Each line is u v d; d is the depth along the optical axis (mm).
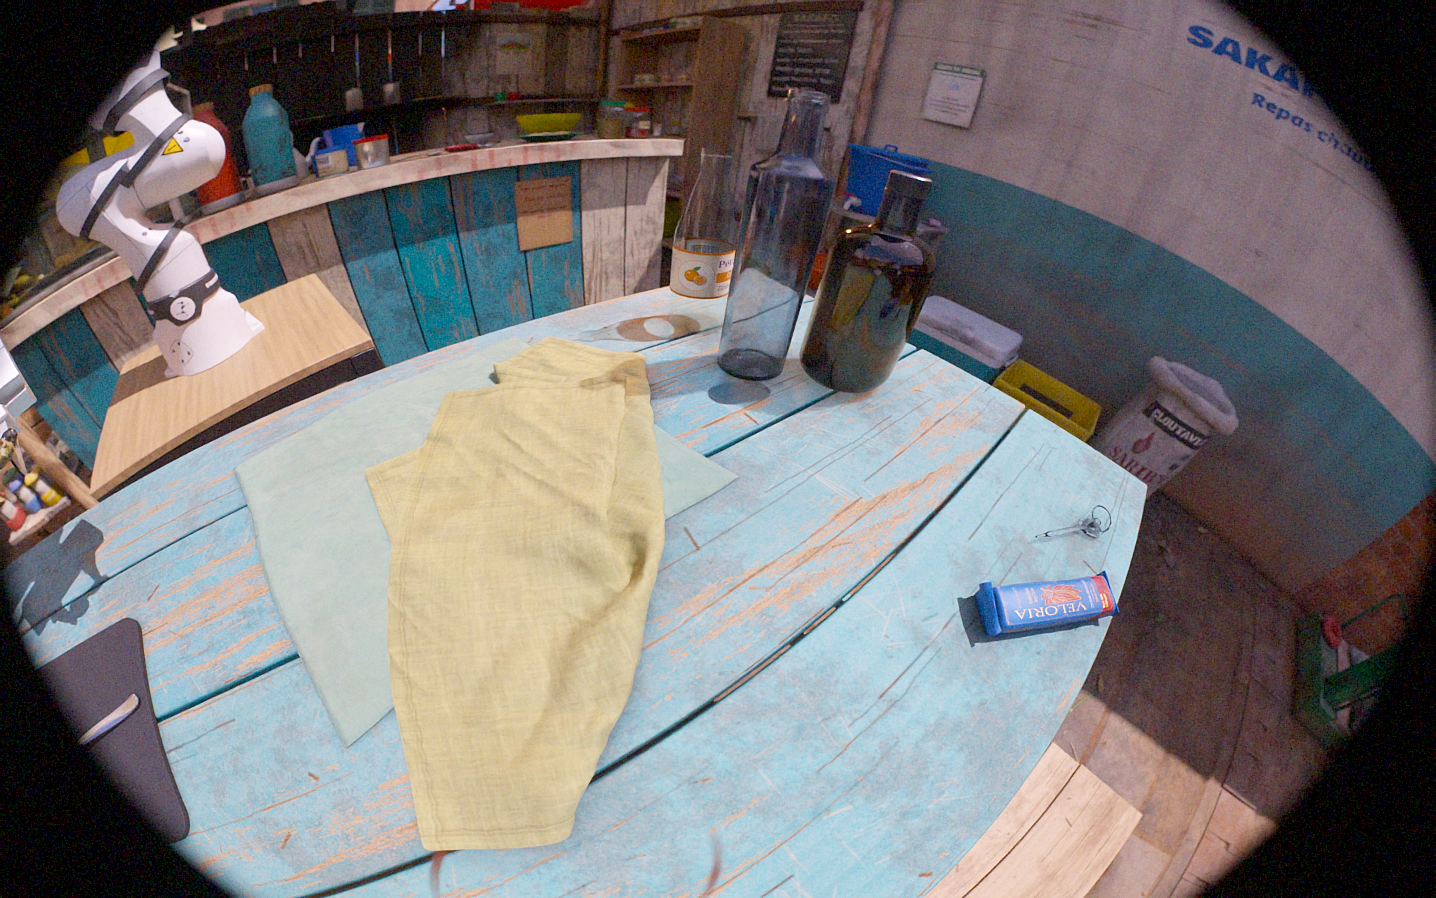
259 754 112
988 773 157
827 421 368
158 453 287
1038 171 1175
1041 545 282
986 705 190
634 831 134
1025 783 327
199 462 248
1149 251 1037
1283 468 889
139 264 249
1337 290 522
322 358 432
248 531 215
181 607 156
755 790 155
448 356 393
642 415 337
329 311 526
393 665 176
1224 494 1128
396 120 1749
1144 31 519
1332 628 608
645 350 425
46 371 315
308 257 757
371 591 207
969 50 1011
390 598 205
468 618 205
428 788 131
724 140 1975
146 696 99
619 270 1453
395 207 831
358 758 133
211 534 204
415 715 159
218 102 900
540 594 223
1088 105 876
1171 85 605
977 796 147
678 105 2082
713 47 1477
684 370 404
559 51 1979
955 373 459
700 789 154
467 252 1057
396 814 115
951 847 124
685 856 126
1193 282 963
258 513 226
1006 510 307
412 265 973
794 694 197
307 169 773
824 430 359
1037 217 1286
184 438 313
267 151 524
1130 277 1141
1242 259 779
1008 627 212
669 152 1180
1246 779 400
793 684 201
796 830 138
